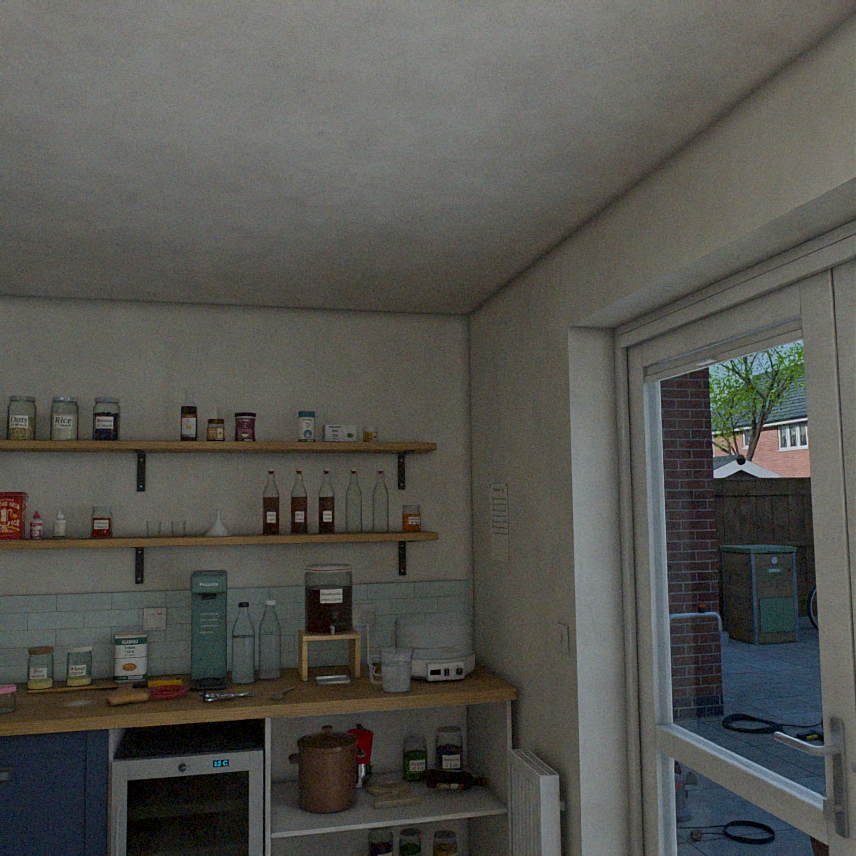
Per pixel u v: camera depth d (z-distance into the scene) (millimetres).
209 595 2949
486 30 1417
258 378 3357
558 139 1851
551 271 2673
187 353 3298
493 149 1900
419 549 3451
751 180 1647
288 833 2701
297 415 3381
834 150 1419
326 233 2478
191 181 2065
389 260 2763
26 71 1527
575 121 1763
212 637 3030
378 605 3380
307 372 3407
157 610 3165
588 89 1626
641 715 2424
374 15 1369
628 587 2461
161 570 3197
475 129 1797
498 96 1651
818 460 1707
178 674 3177
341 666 3300
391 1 1331
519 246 2628
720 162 1753
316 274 2920
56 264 2754
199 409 3289
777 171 1568
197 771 2614
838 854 1633
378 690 2868
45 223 2353
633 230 2131
